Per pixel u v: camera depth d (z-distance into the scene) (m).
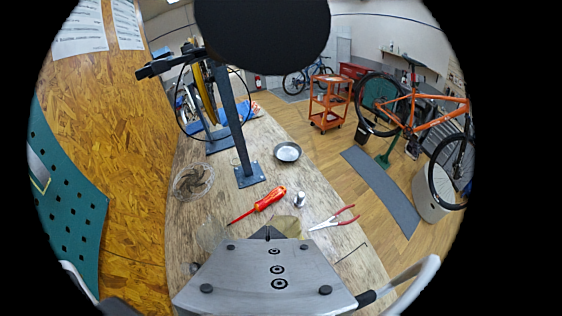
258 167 0.489
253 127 0.710
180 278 0.216
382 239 0.630
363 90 2.271
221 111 0.874
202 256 0.275
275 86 3.847
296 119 2.326
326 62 3.381
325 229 0.283
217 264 0.055
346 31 2.047
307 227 0.302
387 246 0.550
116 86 0.266
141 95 0.431
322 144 1.743
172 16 1.794
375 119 1.005
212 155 0.594
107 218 0.149
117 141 0.262
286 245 0.078
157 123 0.548
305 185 0.404
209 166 0.544
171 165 0.588
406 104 0.592
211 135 0.658
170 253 0.276
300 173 0.443
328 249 0.238
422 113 1.065
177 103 1.737
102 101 0.205
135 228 0.223
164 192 0.447
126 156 0.291
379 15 0.930
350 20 1.713
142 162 0.368
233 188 0.445
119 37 0.228
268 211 0.363
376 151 1.407
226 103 0.283
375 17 1.058
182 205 0.414
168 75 2.729
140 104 0.418
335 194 0.352
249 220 0.351
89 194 0.117
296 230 0.278
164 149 0.562
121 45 0.254
